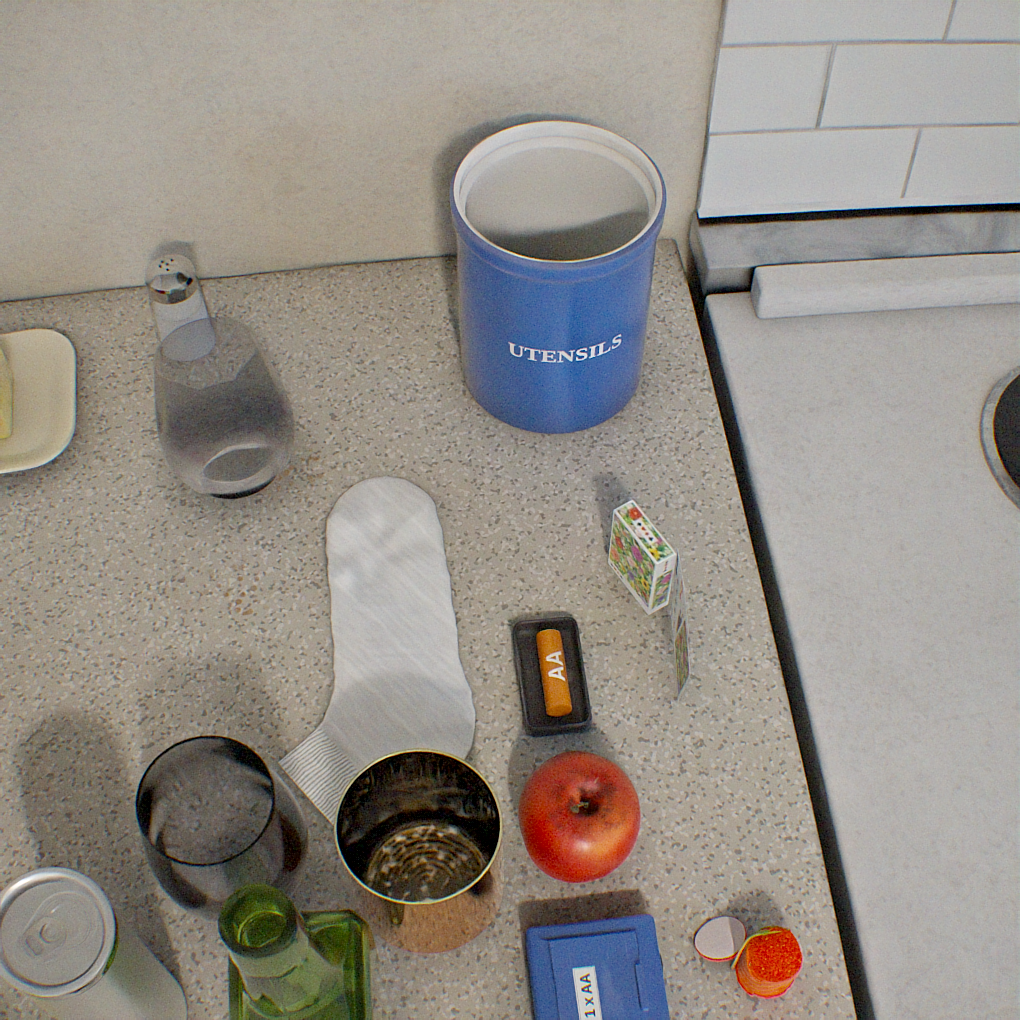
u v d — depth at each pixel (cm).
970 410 91.5
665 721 79.3
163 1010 64.8
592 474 88.7
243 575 84.5
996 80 89.0
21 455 88.6
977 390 92.4
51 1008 57.3
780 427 90.6
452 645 81.7
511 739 78.7
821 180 95.7
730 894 73.6
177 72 82.8
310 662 81.3
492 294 80.9
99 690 80.1
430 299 96.8
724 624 82.8
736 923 72.0
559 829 70.1
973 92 89.8
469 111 88.6
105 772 77.3
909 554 85.3
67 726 78.8
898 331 95.2
